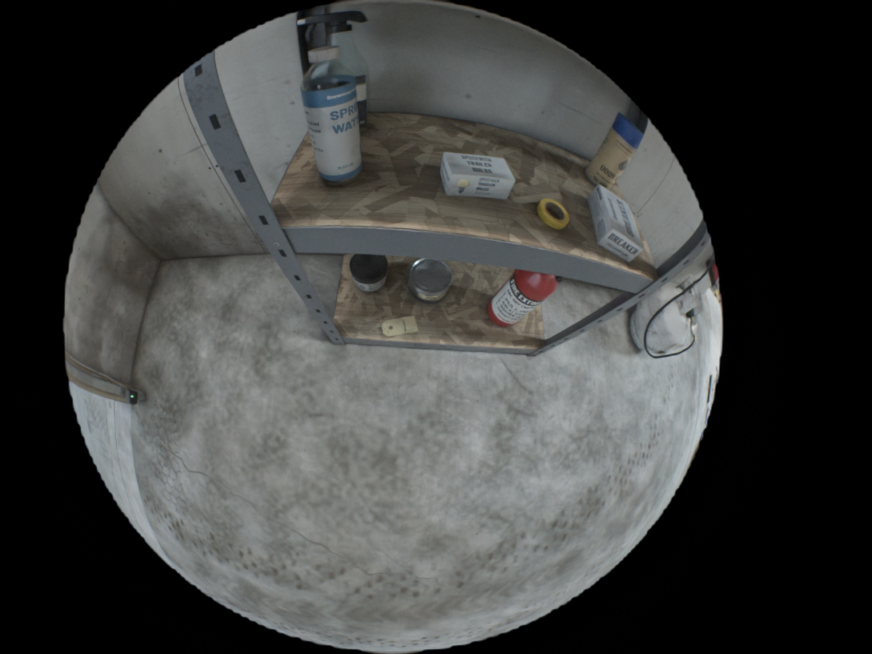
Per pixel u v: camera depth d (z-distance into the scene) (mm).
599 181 347
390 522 672
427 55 271
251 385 800
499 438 762
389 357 842
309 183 328
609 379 819
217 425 748
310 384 809
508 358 846
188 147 412
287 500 682
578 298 927
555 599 431
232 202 656
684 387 782
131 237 690
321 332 863
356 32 217
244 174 208
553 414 783
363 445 754
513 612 455
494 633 350
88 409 647
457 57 265
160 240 790
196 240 828
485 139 378
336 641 370
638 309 799
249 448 731
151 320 861
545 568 561
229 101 324
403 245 332
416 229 303
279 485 698
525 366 837
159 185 504
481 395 807
